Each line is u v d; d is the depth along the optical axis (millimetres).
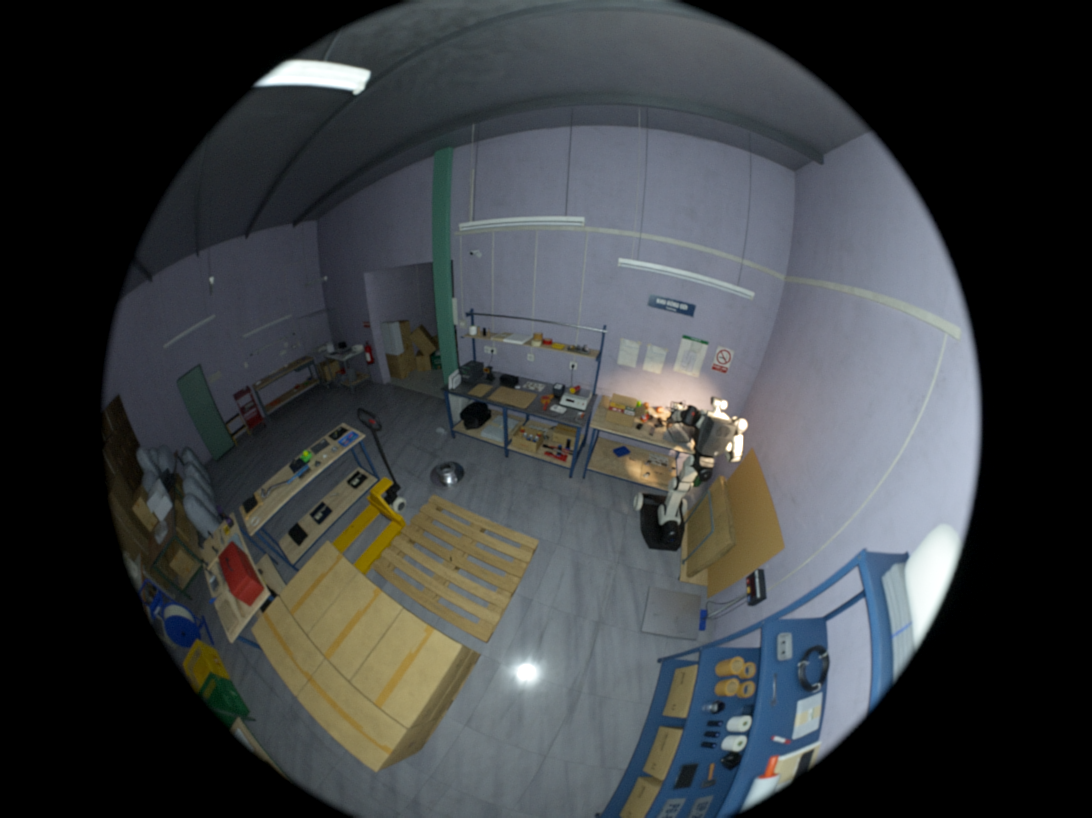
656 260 2041
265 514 1208
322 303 4227
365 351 4179
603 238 2114
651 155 1436
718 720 458
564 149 1665
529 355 3111
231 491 1905
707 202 1508
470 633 1408
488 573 1841
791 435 1387
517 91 894
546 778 515
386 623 954
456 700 1023
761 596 960
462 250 2687
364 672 678
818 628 441
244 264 2038
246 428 2856
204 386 1805
